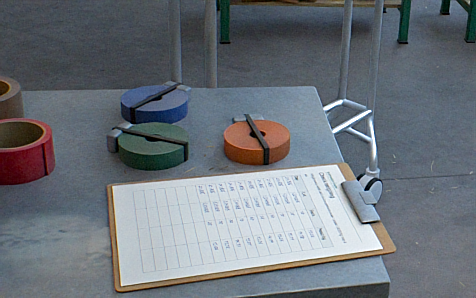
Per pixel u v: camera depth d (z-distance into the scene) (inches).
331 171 44.59
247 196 41.28
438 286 89.99
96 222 37.95
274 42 148.67
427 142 120.73
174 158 43.03
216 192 41.24
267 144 44.46
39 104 47.57
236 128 45.94
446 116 129.66
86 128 45.74
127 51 136.63
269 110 50.67
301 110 51.24
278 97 52.51
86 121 46.46
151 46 139.82
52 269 34.54
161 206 39.51
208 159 44.39
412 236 98.11
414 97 134.68
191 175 42.70
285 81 133.86
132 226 37.76
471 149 120.51
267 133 45.88
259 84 131.53
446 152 118.65
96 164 42.48
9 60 127.72
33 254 35.26
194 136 46.49
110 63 131.49
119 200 39.51
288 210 40.61
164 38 143.75
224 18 143.12
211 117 48.85
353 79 138.14
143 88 49.00
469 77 145.49
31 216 37.73
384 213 101.89
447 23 170.59
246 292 34.83
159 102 47.62
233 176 42.83
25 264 34.64
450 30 166.87
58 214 38.14
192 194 40.80
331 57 145.69
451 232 99.97
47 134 40.93
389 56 149.68
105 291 33.75
